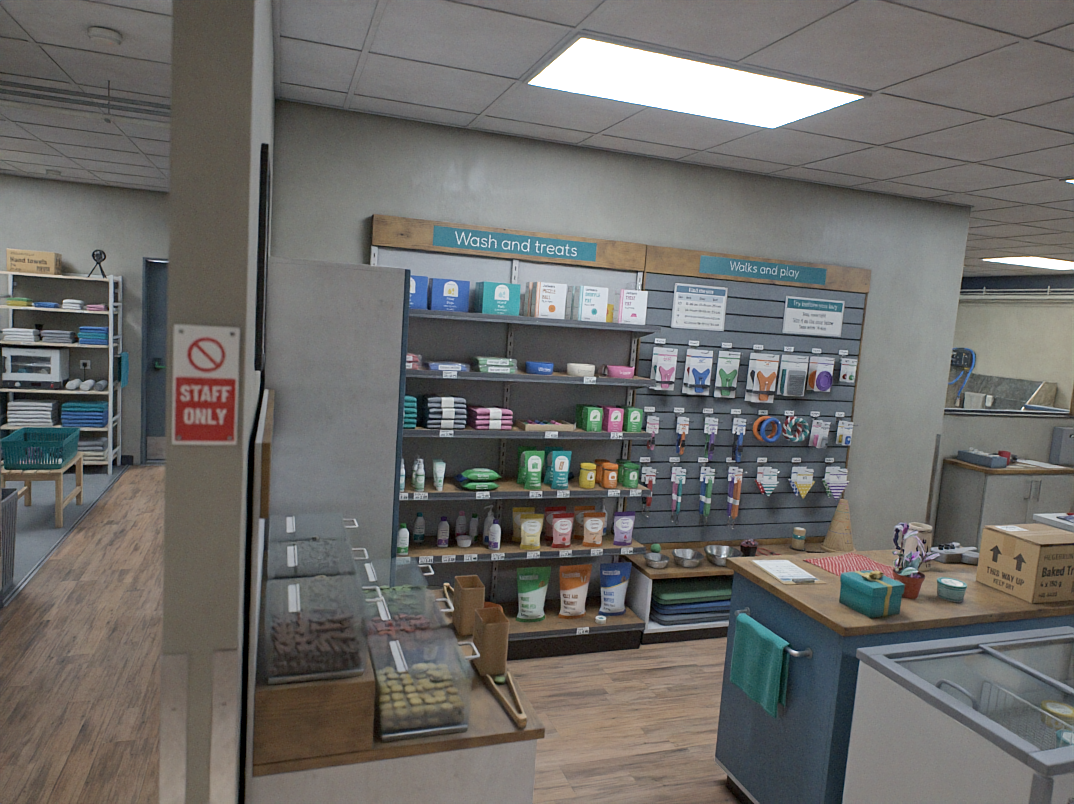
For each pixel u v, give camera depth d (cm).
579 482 392.1
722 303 437.6
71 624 385.5
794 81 269.7
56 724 297.8
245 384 129.4
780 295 450.9
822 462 479.1
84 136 474.1
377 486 253.6
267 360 236.7
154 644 370.3
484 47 262.1
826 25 222.8
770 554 452.3
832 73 263.3
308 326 239.5
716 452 450.1
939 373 505.2
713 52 251.3
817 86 273.3
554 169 397.2
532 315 377.2
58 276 658.5
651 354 427.0
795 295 454.5
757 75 266.7
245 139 121.2
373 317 245.9
